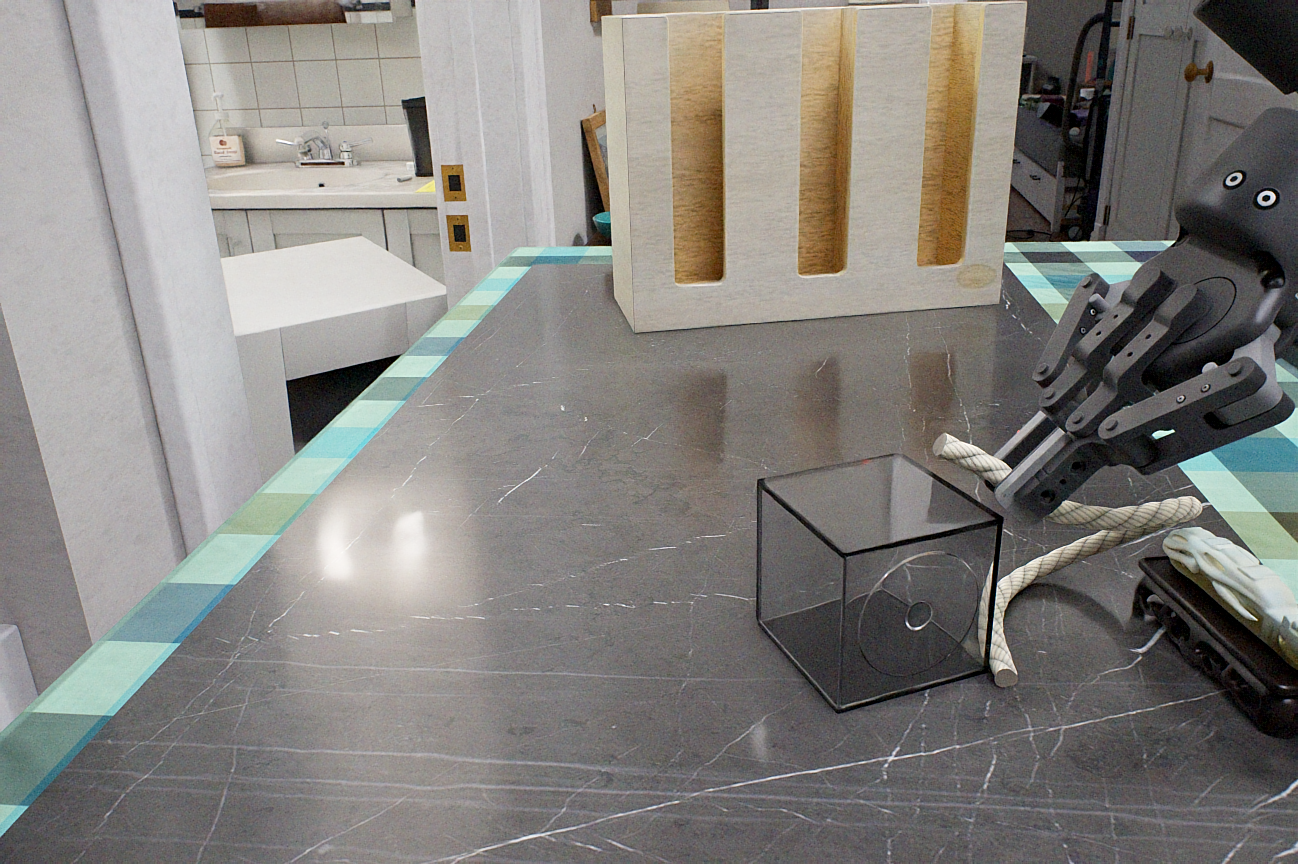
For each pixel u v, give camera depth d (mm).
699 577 559
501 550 594
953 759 419
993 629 486
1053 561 538
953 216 1086
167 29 682
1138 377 403
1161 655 480
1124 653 482
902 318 994
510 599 545
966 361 872
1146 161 4215
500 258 1624
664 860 375
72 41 617
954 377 837
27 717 466
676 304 976
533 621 524
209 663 500
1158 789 400
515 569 574
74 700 477
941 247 1121
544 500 653
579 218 1975
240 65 2581
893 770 415
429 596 550
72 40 616
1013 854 372
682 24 1006
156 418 705
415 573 573
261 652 507
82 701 476
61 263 614
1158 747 422
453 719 454
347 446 747
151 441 702
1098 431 401
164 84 680
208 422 739
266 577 575
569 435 751
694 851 379
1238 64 2925
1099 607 519
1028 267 1164
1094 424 410
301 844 388
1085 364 430
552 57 1743
